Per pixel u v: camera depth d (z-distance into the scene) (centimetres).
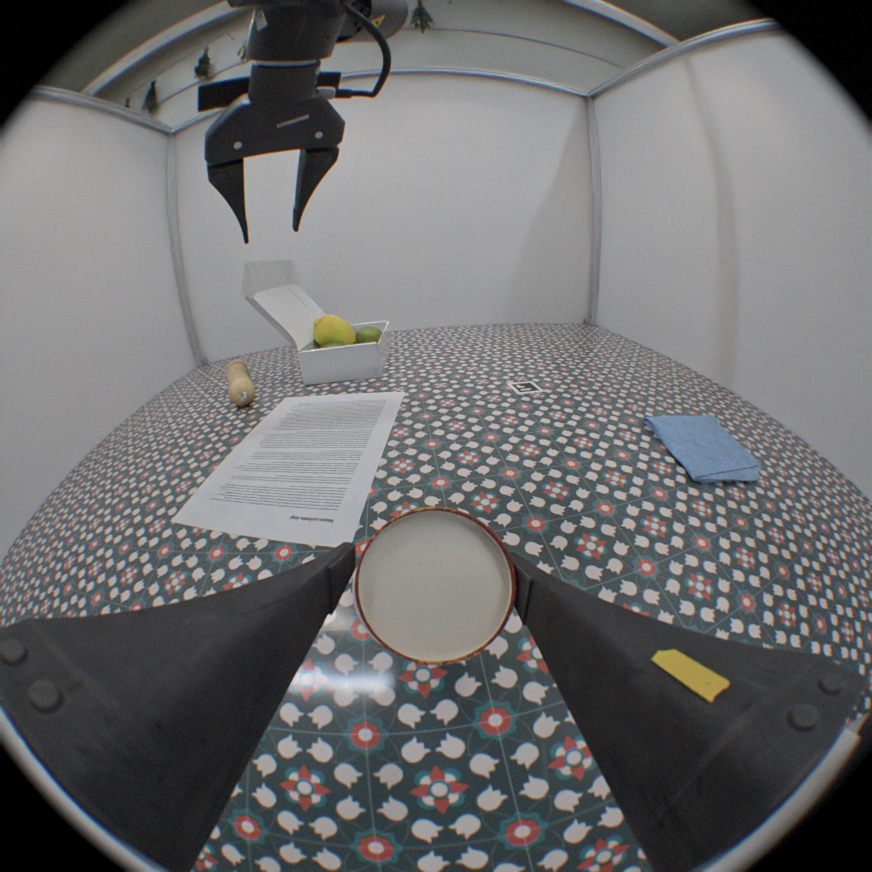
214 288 71.7
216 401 51.3
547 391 45.7
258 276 47.3
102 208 28.8
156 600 16.1
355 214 69.3
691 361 55.5
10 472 16.0
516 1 49.9
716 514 21.3
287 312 55.2
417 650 7.3
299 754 9.4
